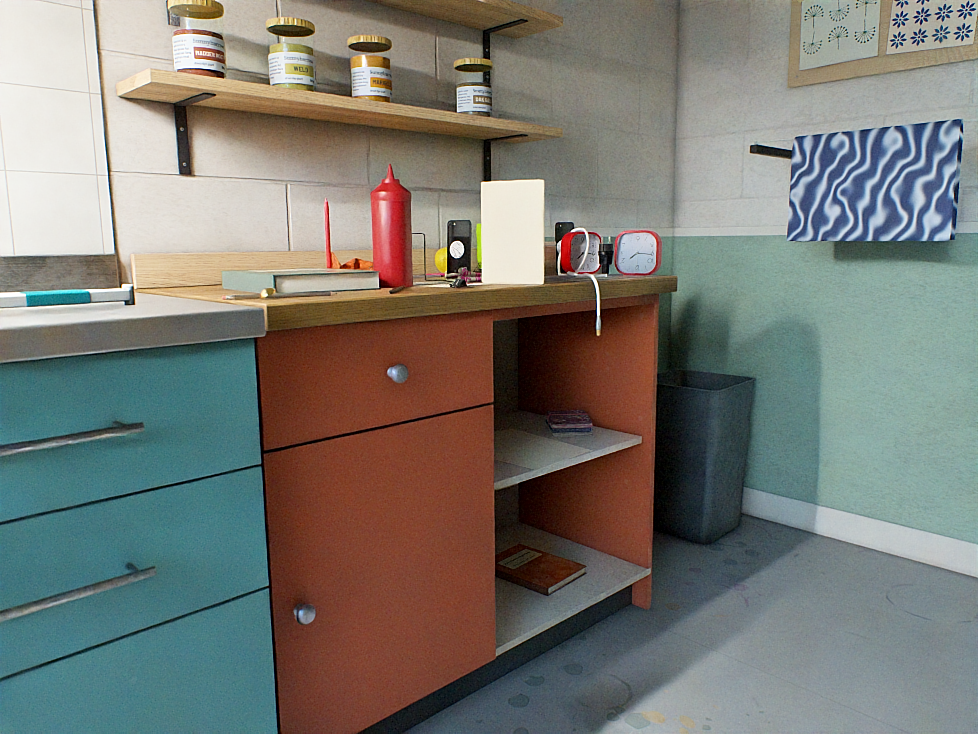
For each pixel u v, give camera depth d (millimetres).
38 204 1369
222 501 1064
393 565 1370
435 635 1462
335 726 1319
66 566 931
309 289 1333
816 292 2447
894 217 1963
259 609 1123
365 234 1870
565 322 2113
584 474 2128
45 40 1349
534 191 1512
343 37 1768
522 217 1531
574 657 1795
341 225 1820
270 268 1685
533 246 1530
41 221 1375
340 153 1797
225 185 1612
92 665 965
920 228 1923
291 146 1707
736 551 2396
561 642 1858
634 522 2018
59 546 923
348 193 1824
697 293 2763
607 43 2429
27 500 893
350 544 1299
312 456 1227
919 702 1610
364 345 1274
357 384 1272
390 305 1259
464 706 1610
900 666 1746
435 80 1968
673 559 2340
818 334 2458
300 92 1513
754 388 2644
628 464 2010
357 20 1789
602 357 2032
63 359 903
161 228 1530
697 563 2310
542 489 2257
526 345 2235
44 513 914
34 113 1349
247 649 1117
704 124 2666
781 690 1657
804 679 1698
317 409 1224
